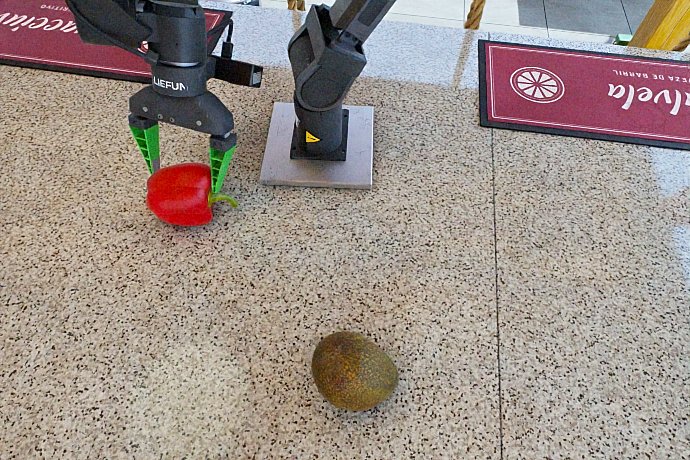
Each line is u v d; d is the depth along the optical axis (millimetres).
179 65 462
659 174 640
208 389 469
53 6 823
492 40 801
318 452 439
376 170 633
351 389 402
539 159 651
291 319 512
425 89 727
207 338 498
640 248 572
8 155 635
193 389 468
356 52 494
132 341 494
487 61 762
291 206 597
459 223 587
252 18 823
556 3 2520
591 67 759
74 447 437
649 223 593
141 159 636
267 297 526
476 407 464
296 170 614
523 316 519
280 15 829
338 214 591
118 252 554
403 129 678
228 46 529
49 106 689
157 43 442
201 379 474
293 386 472
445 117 693
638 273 553
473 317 517
